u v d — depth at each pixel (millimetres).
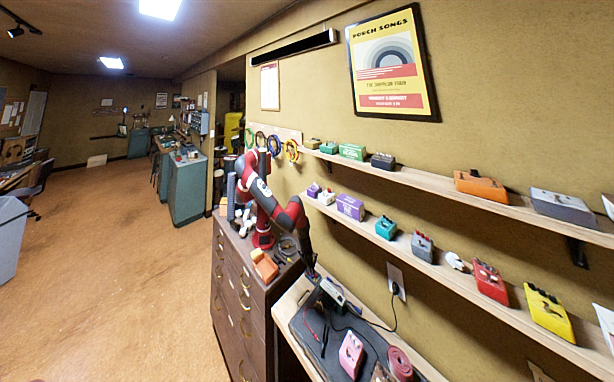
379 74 1020
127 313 1677
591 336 484
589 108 545
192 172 3000
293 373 1068
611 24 531
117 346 1453
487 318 657
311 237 1298
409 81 903
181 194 2845
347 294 1031
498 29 700
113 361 1370
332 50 1306
